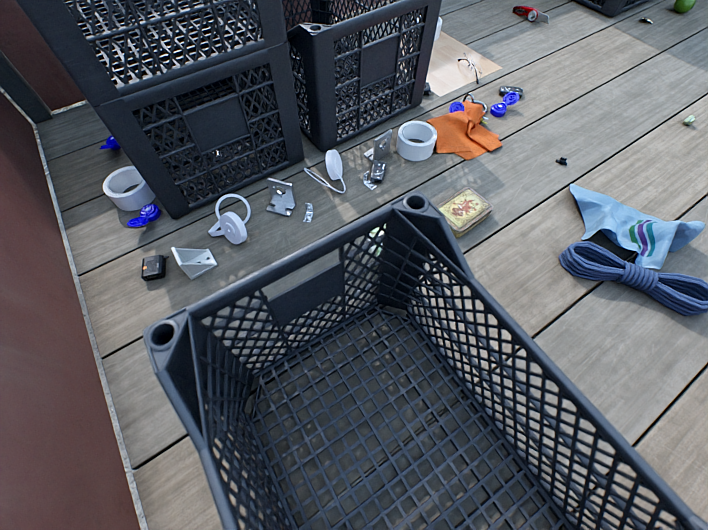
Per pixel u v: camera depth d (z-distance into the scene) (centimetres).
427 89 102.9
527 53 116.8
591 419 34.5
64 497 39.6
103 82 52.8
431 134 88.9
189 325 35.2
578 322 65.7
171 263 73.6
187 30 54.8
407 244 48.2
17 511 33.5
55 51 47.2
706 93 104.1
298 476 52.9
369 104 101.1
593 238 76.0
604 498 38.6
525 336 38.3
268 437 54.7
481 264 72.7
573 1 137.0
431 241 45.8
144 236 77.5
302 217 80.0
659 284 65.4
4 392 39.6
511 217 79.3
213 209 81.5
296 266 40.3
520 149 91.5
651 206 80.6
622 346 63.1
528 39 121.7
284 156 85.6
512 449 53.3
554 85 106.8
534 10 125.5
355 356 61.4
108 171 88.7
